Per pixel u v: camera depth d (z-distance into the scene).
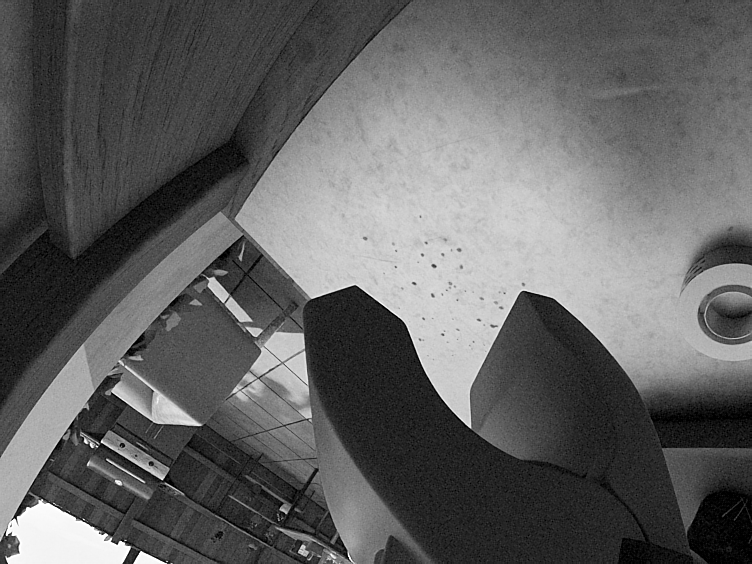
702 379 0.203
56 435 0.453
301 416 2.603
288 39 0.091
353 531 0.110
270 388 2.370
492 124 0.119
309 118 0.133
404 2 0.075
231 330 1.256
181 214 0.152
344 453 0.073
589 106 0.099
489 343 0.257
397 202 0.173
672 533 0.090
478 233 0.178
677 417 0.241
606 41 0.074
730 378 0.192
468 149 0.134
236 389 2.594
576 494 0.082
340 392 0.073
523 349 0.115
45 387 0.155
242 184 0.183
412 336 0.281
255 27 0.071
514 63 0.092
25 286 0.109
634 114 0.096
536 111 0.108
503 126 0.119
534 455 0.132
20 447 0.321
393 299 0.250
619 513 0.085
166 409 1.377
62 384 0.337
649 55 0.073
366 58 0.100
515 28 0.078
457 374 0.305
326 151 0.151
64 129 0.054
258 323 1.688
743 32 0.053
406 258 0.211
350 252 0.219
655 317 0.182
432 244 0.195
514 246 0.178
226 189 0.172
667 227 0.134
